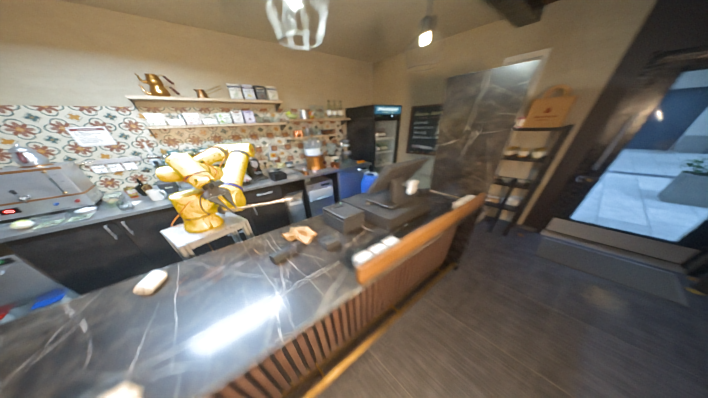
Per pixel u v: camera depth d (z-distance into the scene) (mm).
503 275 1689
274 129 2495
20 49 1296
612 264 1757
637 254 1873
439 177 1510
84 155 1644
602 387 974
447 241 1581
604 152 1739
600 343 1161
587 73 1580
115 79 1580
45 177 1369
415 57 2486
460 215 1138
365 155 3044
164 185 1836
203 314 626
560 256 1883
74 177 1495
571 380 1005
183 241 1021
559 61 1660
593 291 1502
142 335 569
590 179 1870
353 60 2761
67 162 1535
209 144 2143
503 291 1534
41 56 1350
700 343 1141
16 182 1306
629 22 1367
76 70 1456
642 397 935
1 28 1232
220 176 1026
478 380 1019
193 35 1739
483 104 1080
